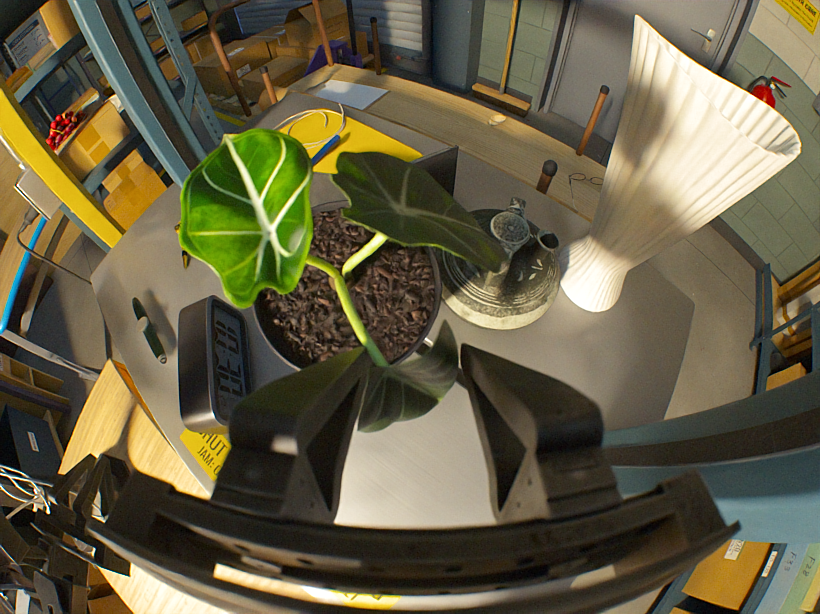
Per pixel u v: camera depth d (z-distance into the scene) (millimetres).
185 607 314
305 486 71
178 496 57
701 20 611
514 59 1555
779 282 1102
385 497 278
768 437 73
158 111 319
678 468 135
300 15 1620
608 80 1329
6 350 1094
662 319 338
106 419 469
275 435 68
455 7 1318
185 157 411
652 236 217
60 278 1440
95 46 169
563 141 1650
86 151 434
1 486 122
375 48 977
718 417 124
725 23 509
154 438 460
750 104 117
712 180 133
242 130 533
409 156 457
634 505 50
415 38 1765
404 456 294
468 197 423
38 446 676
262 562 54
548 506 55
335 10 1563
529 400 77
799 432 53
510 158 848
